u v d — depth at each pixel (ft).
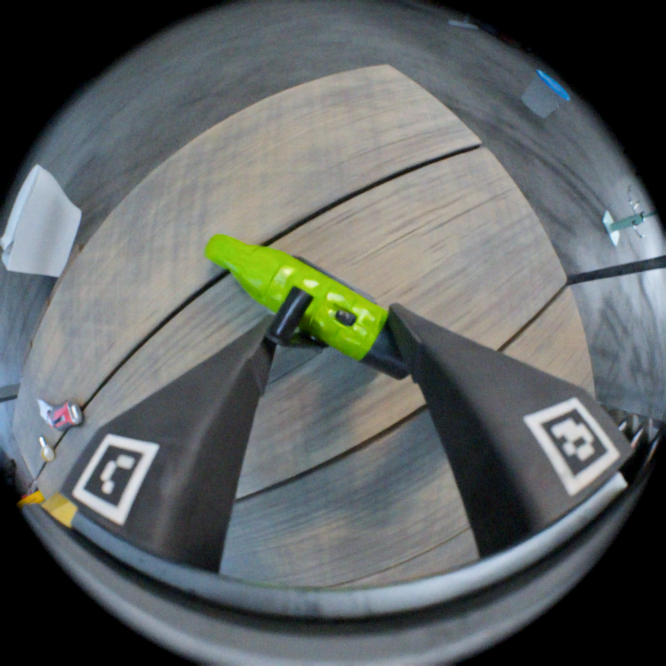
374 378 0.519
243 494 0.540
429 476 0.521
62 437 0.603
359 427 0.523
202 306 0.528
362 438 0.524
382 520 0.529
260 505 0.539
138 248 0.531
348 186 0.509
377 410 0.521
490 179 0.492
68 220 2.209
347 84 0.495
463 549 0.525
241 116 0.510
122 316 0.539
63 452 0.579
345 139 0.504
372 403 0.521
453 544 0.525
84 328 0.548
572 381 0.497
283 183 0.513
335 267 0.515
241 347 0.247
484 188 0.494
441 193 0.500
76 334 0.550
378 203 0.508
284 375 0.526
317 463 0.530
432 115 0.490
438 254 0.506
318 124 0.505
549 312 0.497
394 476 0.524
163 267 0.530
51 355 0.563
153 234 0.529
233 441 0.171
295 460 0.531
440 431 0.179
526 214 0.490
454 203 0.500
